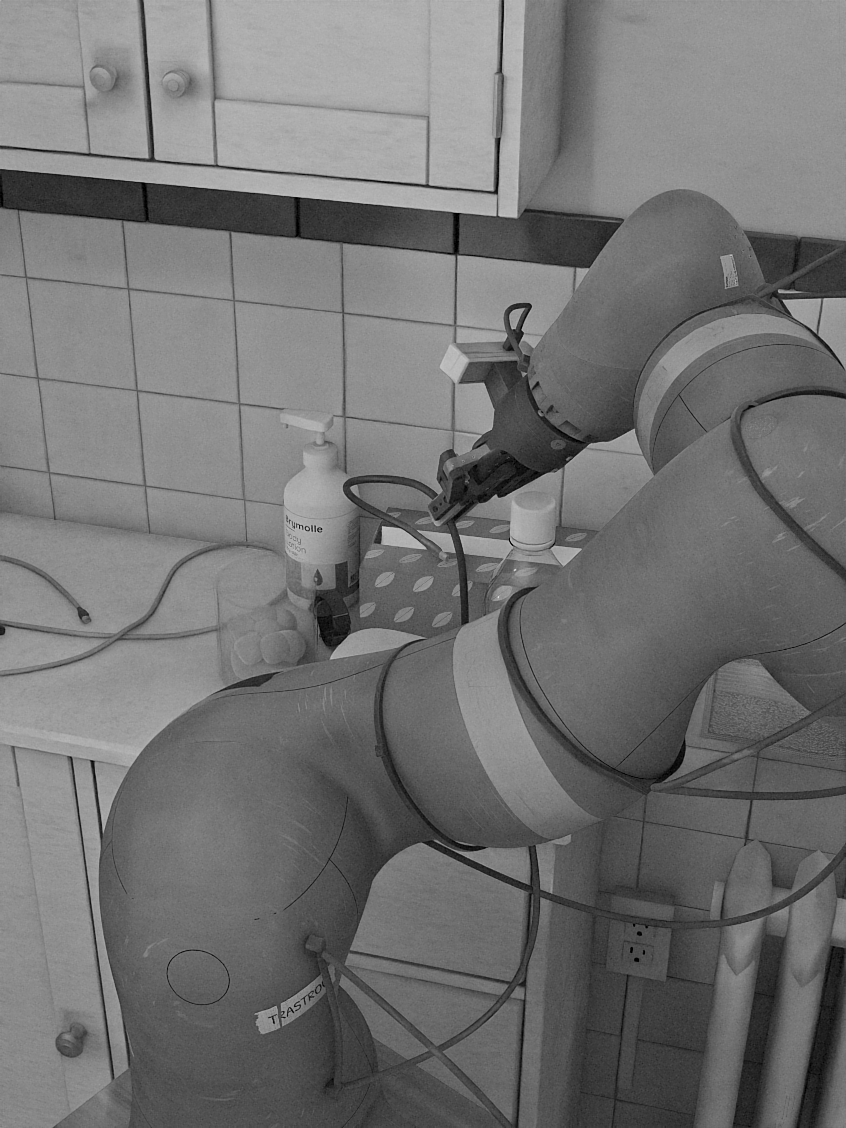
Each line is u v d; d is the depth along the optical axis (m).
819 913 1.600
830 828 1.749
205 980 0.963
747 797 0.936
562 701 0.897
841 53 1.360
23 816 1.541
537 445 1.316
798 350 1.017
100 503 1.778
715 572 0.841
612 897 1.845
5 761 1.502
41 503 1.798
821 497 0.818
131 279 1.630
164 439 1.715
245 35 1.310
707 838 1.797
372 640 1.458
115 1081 1.355
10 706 1.487
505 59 1.261
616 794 0.928
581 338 1.232
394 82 1.298
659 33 1.389
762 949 1.856
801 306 1.471
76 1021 1.663
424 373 1.600
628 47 1.402
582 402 1.258
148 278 1.625
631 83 1.416
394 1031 1.550
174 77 1.316
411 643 1.007
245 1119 1.055
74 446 1.749
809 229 1.441
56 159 1.401
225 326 1.630
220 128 1.348
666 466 0.891
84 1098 1.723
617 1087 2.026
